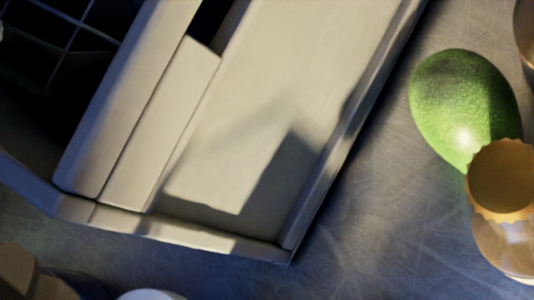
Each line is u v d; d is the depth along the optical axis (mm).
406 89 532
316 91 465
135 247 596
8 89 562
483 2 522
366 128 538
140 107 319
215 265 564
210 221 428
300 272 536
